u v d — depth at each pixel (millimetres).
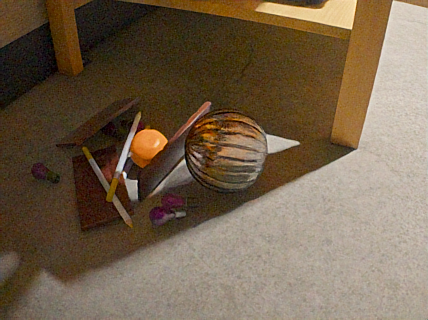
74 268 408
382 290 427
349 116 618
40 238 433
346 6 667
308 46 978
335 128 639
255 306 401
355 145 645
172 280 417
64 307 363
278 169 593
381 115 742
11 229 434
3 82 637
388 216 528
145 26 1014
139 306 383
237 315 389
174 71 817
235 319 385
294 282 431
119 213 470
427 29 1194
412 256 471
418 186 583
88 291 386
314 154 629
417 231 507
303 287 426
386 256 470
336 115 625
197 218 499
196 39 961
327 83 827
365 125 710
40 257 410
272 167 596
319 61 912
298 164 606
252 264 448
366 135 684
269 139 652
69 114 659
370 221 519
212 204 522
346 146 653
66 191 507
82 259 420
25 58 681
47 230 446
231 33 1008
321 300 413
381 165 619
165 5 650
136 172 557
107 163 550
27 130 607
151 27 1010
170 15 1092
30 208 470
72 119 647
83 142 599
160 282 412
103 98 711
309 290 423
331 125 701
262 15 608
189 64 848
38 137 596
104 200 487
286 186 564
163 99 725
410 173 608
